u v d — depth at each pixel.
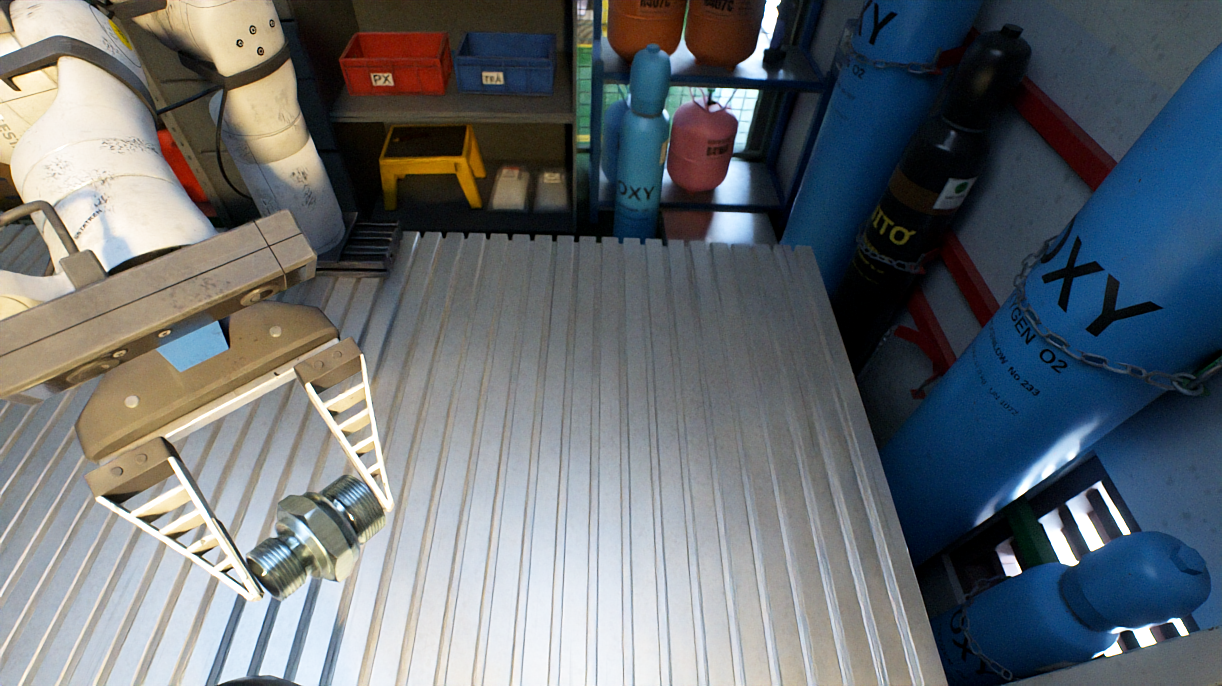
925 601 1.329
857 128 1.228
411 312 0.725
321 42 1.593
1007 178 1.070
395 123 2.156
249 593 0.236
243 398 0.270
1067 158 0.896
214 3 0.489
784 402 0.666
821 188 1.380
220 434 0.603
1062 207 0.942
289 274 0.245
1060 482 0.969
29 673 0.453
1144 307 0.579
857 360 1.492
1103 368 0.645
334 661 0.484
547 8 1.853
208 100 1.536
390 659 0.477
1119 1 0.822
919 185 1.084
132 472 0.236
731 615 0.525
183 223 0.270
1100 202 0.611
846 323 1.404
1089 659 0.770
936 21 1.024
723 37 1.696
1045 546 0.964
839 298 1.397
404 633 0.491
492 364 0.680
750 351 0.726
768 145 2.327
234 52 0.522
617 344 0.707
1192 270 0.532
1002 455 0.812
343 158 1.778
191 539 0.530
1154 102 0.775
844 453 0.625
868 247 1.253
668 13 1.647
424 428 0.621
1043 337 0.689
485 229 2.027
